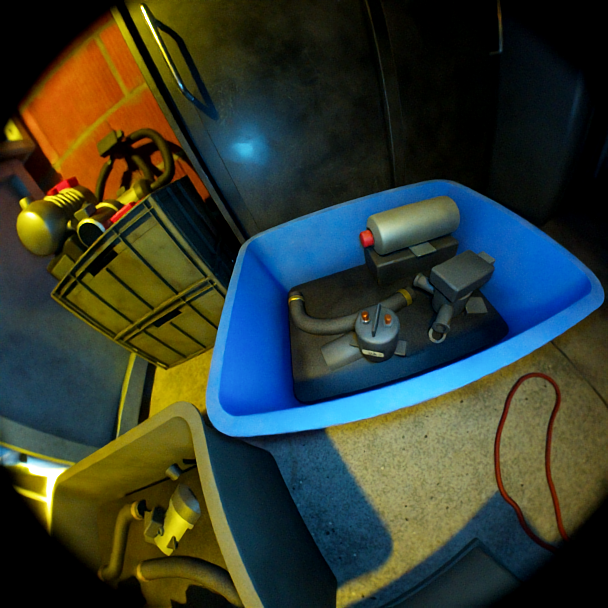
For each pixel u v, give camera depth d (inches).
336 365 10.56
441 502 7.52
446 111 12.39
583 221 15.01
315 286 15.52
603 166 19.38
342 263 16.91
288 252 15.63
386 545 6.75
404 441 10.84
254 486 7.61
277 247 15.21
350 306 13.17
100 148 11.40
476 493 7.01
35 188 9.06
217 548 4.87
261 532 5.32
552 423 7.01
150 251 12.36
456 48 7.92
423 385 4.80
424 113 12.32
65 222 8.71
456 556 4.82
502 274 9.43
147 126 14.43
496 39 6.64
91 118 10.32
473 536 5.34
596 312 9.07
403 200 13.40
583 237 13.75
